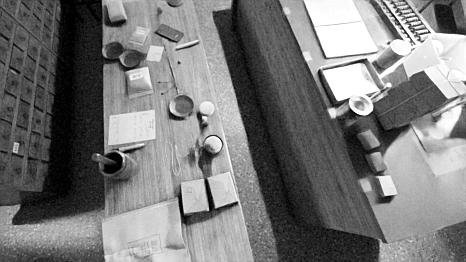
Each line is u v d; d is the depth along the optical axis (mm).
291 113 1277
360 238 1576
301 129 1184
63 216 1594
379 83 913
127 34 1143
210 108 952
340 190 921
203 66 1074
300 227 1596
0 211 1599
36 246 1518
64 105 1846
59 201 1632
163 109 981
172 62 1080
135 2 1233
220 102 1978
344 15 1068
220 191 801
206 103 961
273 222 1605
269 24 1329
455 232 1603
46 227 1564
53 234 1548
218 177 821
